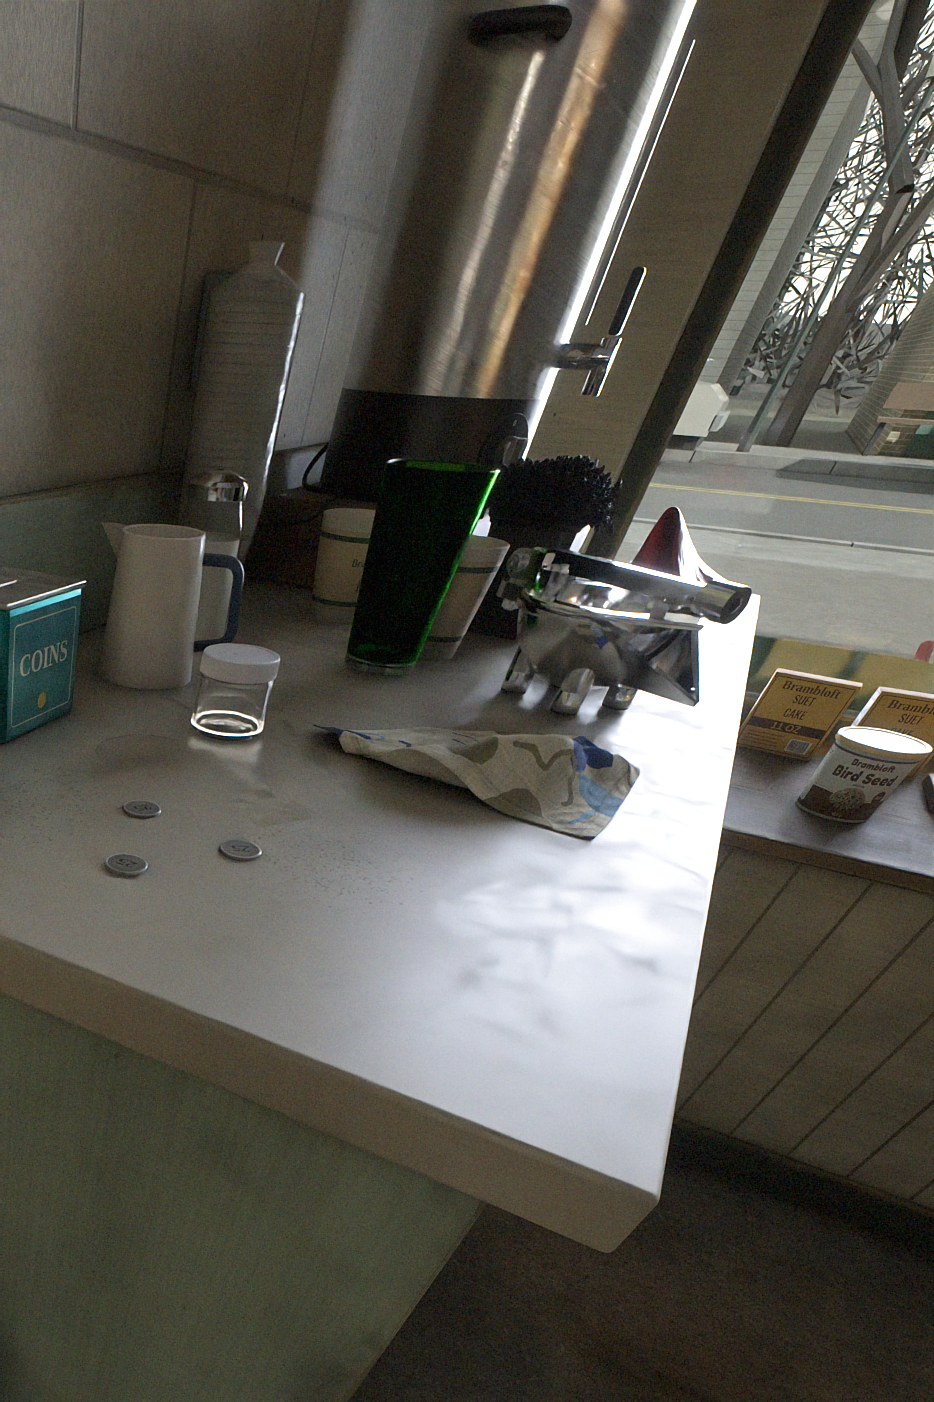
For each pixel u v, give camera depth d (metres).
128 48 0.588
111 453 0.768
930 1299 1.378
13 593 0.559
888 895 1.213
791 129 1.219
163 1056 0.395
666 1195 1.530
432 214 0.816
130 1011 0.390
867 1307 1.362
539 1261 1.410
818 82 1.186
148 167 0.652
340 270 0.968
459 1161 0.335
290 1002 0.380
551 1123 0.326
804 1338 1.315
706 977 1.402
